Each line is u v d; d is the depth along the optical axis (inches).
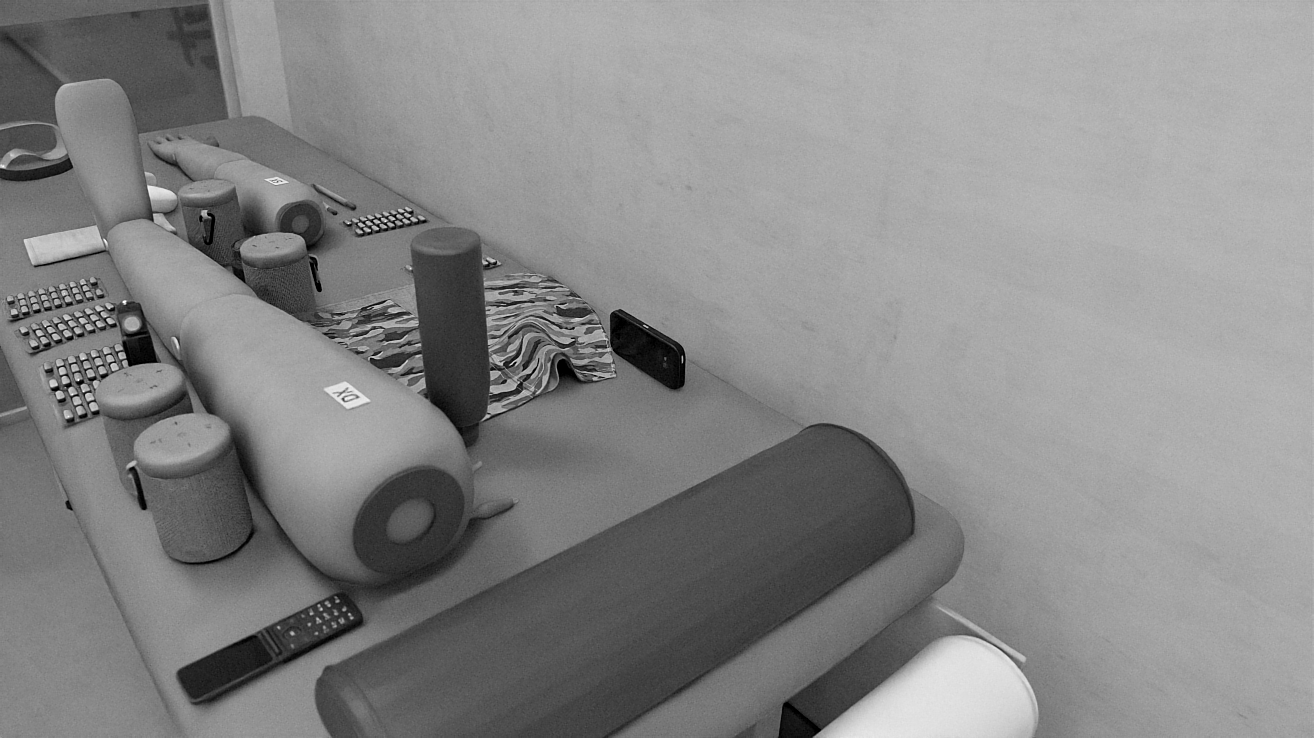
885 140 38.96
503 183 63.84
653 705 26.82
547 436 38.49
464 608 26.14
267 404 30.85
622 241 55.33
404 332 45.83
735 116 45.20
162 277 42.30
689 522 29.17
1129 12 29.98
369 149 79.26
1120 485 35.35
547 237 61.58
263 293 43.99
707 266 50.13
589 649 25.27
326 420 28.80
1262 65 27.47
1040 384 36.77
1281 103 27.39
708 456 37.51
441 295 33.58
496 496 34.95
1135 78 30.49
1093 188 32.75
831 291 43.85
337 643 28.39
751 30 42.75
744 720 28.09
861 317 42.91
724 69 44.81
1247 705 33.83
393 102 73.11
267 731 25.53
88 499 34.77
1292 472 30.29
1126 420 34.39
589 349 44.85
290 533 29.26
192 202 50.21
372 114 76.74
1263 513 31.42
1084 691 39.41
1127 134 31.25
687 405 40.84
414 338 45.29
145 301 42.86
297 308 44.88
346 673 23.73
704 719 27.03
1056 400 36.42
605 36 50.87
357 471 27.61
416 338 45.29
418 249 33.06
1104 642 37.93
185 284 40.94
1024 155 34.39
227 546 31.17
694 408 40.64
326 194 62.99
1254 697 33.53
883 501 31.97
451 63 64.42
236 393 32.56
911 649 46.86
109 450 36.95
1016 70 33.61
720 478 31.77
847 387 44.91
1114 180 32.08
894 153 38.81
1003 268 36.50
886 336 42.11
